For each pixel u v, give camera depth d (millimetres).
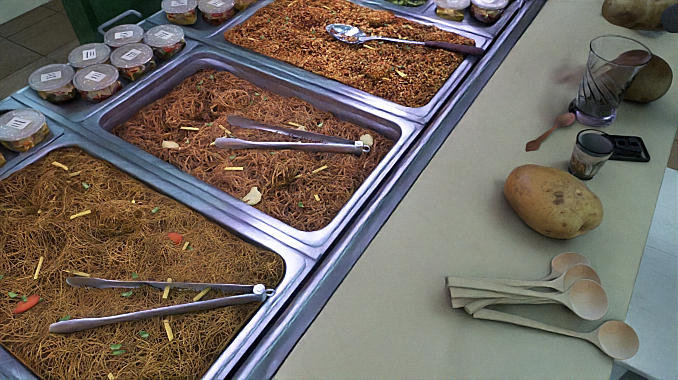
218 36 1102
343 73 1013
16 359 603
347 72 1009
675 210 882
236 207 763
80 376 586
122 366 584
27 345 616
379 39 1071
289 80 986
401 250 606
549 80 841
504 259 595
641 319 740
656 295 767
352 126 946
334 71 1011
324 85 967
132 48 1023
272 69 1017
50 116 912
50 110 933
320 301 558
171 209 757
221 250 707
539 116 777
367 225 641
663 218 870
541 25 964
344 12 1142
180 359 603
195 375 593
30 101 943
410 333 532
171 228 748
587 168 659
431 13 1162
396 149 846
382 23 1110
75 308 652
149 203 781
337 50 1043
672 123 762
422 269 587
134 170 819
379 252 604
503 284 539
